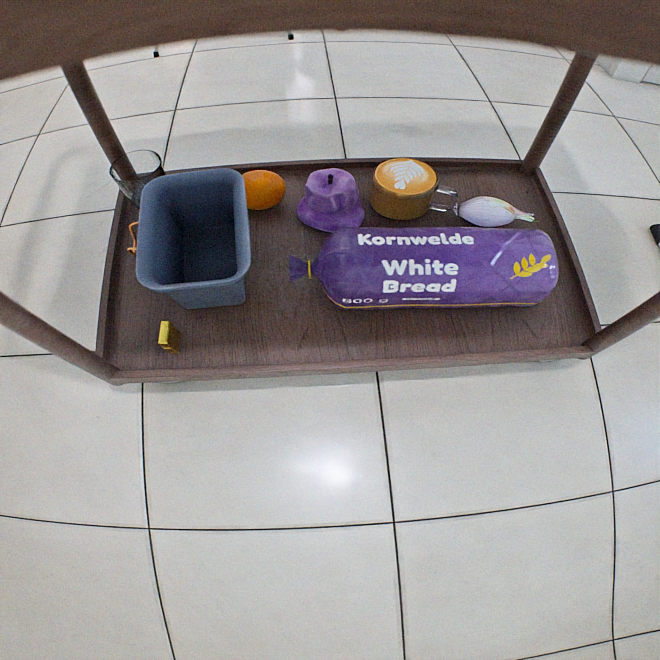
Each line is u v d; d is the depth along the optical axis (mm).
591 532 722
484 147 1031
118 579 690
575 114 1101
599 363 840
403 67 1153
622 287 899
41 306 878
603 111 1118
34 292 890
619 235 947
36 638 628
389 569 709
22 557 692
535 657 629
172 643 644
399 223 798
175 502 748
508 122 1070
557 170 1012
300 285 755
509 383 826
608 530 722
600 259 923
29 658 614
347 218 769
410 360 688
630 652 622
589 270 912
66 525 724
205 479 764
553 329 730
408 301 685
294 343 720
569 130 1071
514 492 756
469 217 768
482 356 690
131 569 699
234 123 1055
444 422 802
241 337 723
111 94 1123
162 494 753
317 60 1163
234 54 1184
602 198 985
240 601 684
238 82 1122
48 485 750
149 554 712
